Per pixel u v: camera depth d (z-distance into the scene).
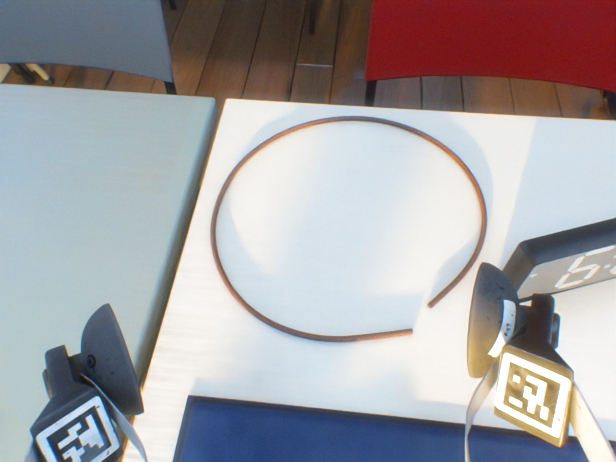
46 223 0.452
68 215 0.456
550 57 0.738
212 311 0.401
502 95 1.623
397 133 0.508
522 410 0.145
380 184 0.471
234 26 1.854
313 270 0.420
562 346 0.380
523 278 0.363
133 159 0.493
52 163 0.492
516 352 0.144
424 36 0.732
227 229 0.445
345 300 0.404
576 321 0.391
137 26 0.730
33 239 0.442
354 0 1.936
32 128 0.519
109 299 0.408
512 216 0.448
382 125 0.515
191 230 0.445
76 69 1.728
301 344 0.384
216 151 0.498
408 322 0.393
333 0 1.938
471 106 1.597
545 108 1.586
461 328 0.389
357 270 0.420
